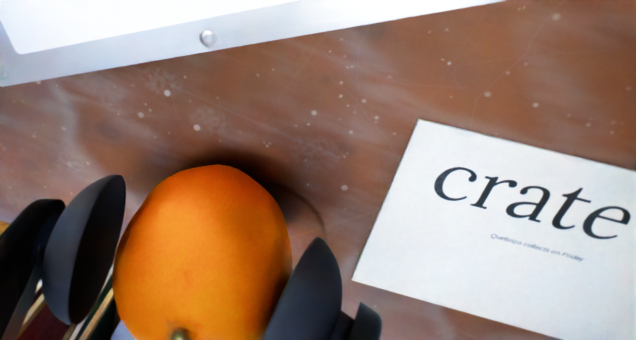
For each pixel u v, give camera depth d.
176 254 0.082
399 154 0.111
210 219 0.087
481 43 0.095
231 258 0.083
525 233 0.113
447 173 0.110
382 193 0.118
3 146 0.139
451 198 0.113
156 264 0.082
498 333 0.133
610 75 0.092
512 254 0.117
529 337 0.132
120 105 0.122
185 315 0.080
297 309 0.071
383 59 0.101
